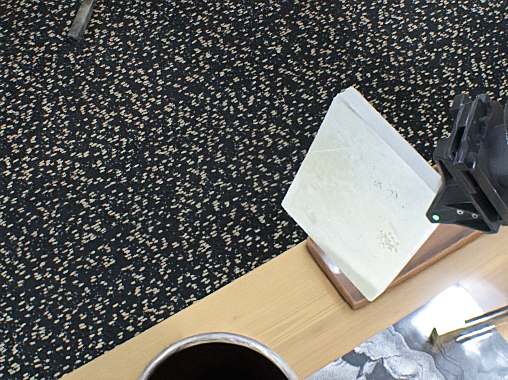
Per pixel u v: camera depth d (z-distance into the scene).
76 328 2.022
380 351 1.149
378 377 1.131
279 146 2.290
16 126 2.318
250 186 2.227
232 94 2.377
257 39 2.479
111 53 2.450
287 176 2.243
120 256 2.121
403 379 1.129
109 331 2.019
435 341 1.135
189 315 1.176
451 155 0.729
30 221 2.168
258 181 2.235
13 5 2.547
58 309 2.046
